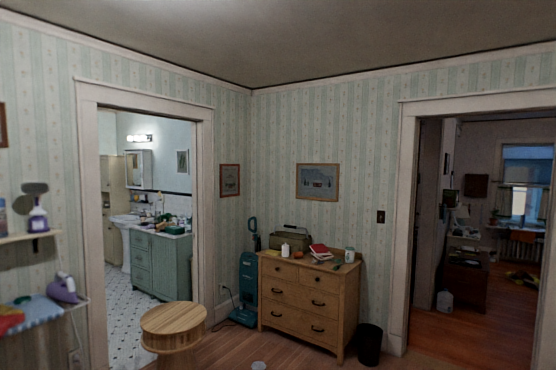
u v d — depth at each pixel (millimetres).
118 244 4659
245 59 2314
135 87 2194
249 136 3291
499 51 2012
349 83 2642
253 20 1678
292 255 2758
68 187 1883
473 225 5468
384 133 2505
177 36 1907
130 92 2147
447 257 3740
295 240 2763
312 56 2229
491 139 5220
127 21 1711
